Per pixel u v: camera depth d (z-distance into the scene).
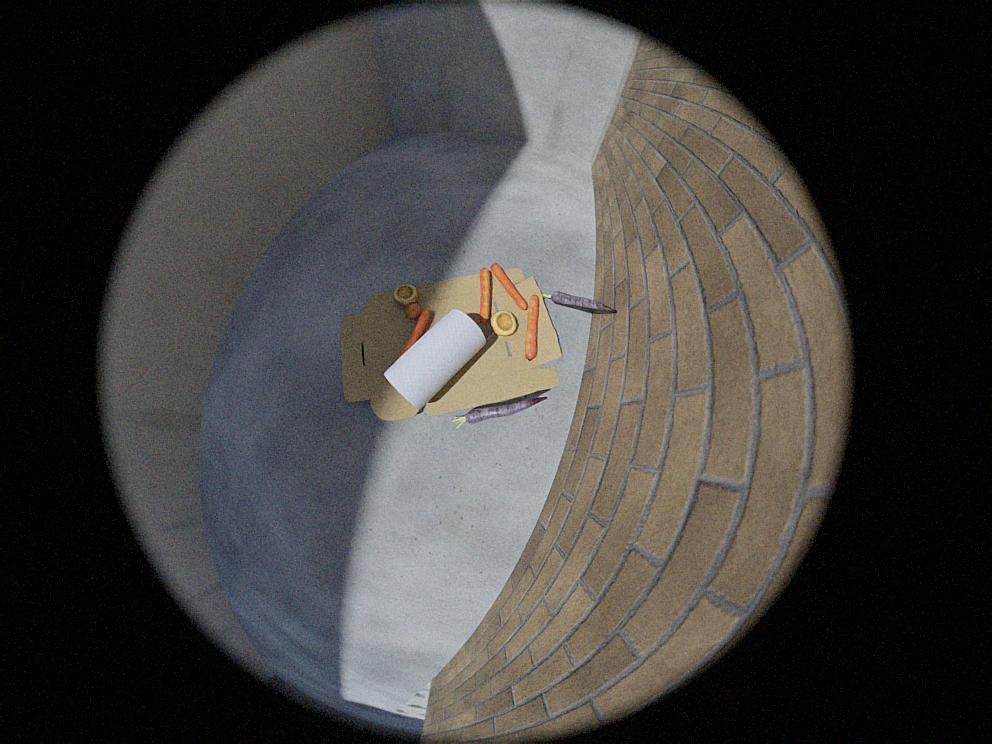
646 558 0.141
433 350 0.461
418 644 0.348
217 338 0.591
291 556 0.421
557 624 0.178
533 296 0.570
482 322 0.616
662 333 0.277
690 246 0.201
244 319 0.633
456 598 0.429
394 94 0.616
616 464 0.305
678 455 0.180
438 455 0.539
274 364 0.586
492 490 0.520
